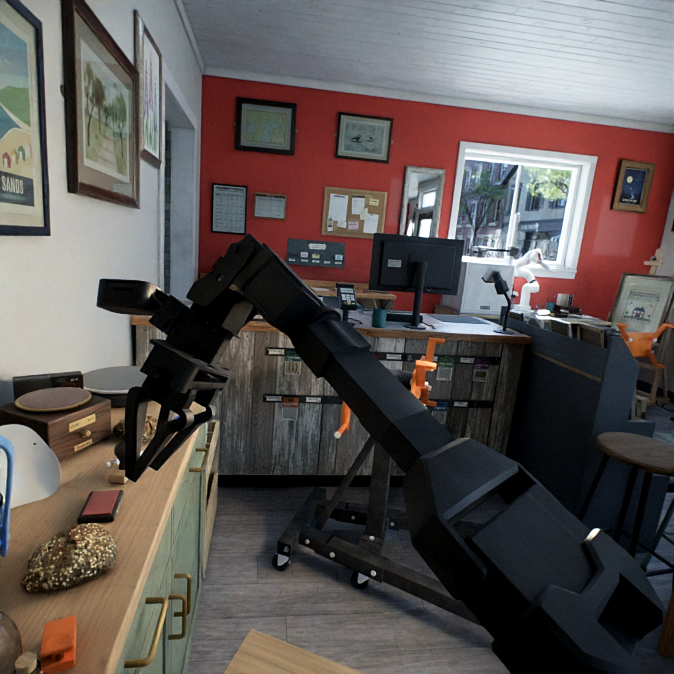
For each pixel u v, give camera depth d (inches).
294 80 153.71
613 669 7.40
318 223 165.46
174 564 38.09
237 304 15.74
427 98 160.38
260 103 153.53
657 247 184.60
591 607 8.26
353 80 153.17
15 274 43.33
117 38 68.12
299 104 156.15
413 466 10.67
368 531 71.98
